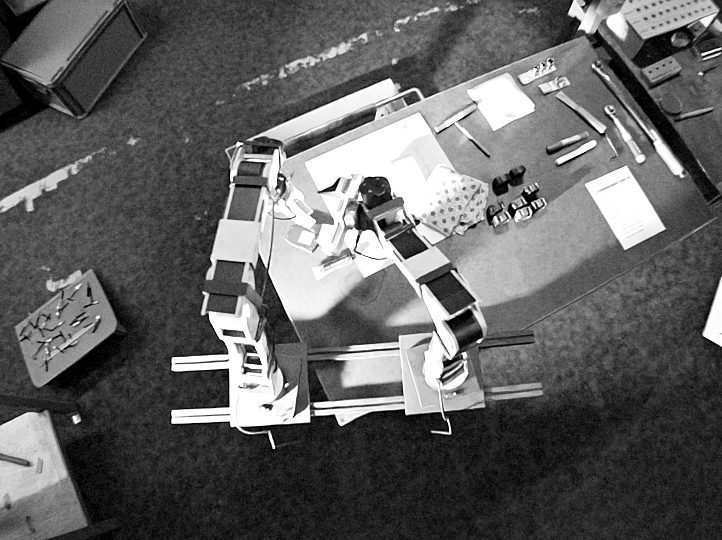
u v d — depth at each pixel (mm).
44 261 2268
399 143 1459
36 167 2413
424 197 1379
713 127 1529
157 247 2281
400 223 1018
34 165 2417
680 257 2242
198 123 2464
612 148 1455
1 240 2302
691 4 1553
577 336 2145
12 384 2103
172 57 2587
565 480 1976
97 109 2503
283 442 2036
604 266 1351
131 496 1972
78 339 2033
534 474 1986
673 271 2223
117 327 2089
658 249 1363
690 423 2026
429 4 2667
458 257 1362
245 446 2032
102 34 2343
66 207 2346
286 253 1370
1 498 1730
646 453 1996
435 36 2601
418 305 1326
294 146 1525
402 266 941
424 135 1466
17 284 2237
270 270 1357
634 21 1523
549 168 1436
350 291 1339
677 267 2228
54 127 2479
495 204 1361
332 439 2038
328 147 1460
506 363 2117
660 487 1954
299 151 1563
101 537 1921
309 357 1261
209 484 1988
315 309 1326
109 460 2013
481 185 1408
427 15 2643
